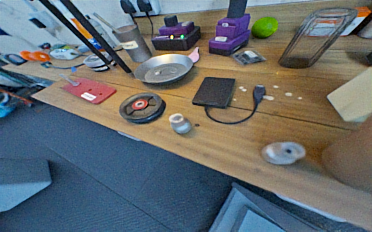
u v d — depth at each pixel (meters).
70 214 0.892
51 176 1.105
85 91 0.315
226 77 0.272
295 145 0.124
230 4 0.264
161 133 0.206
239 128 0.189
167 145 0.191
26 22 0.877
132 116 0.215
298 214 0.707
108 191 0.949
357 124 0.165
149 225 0.782
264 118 0.193
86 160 1.150
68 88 0.339
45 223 0.882
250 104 0.215
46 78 0.541
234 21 0.267
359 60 0.239
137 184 0.947
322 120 0.177
